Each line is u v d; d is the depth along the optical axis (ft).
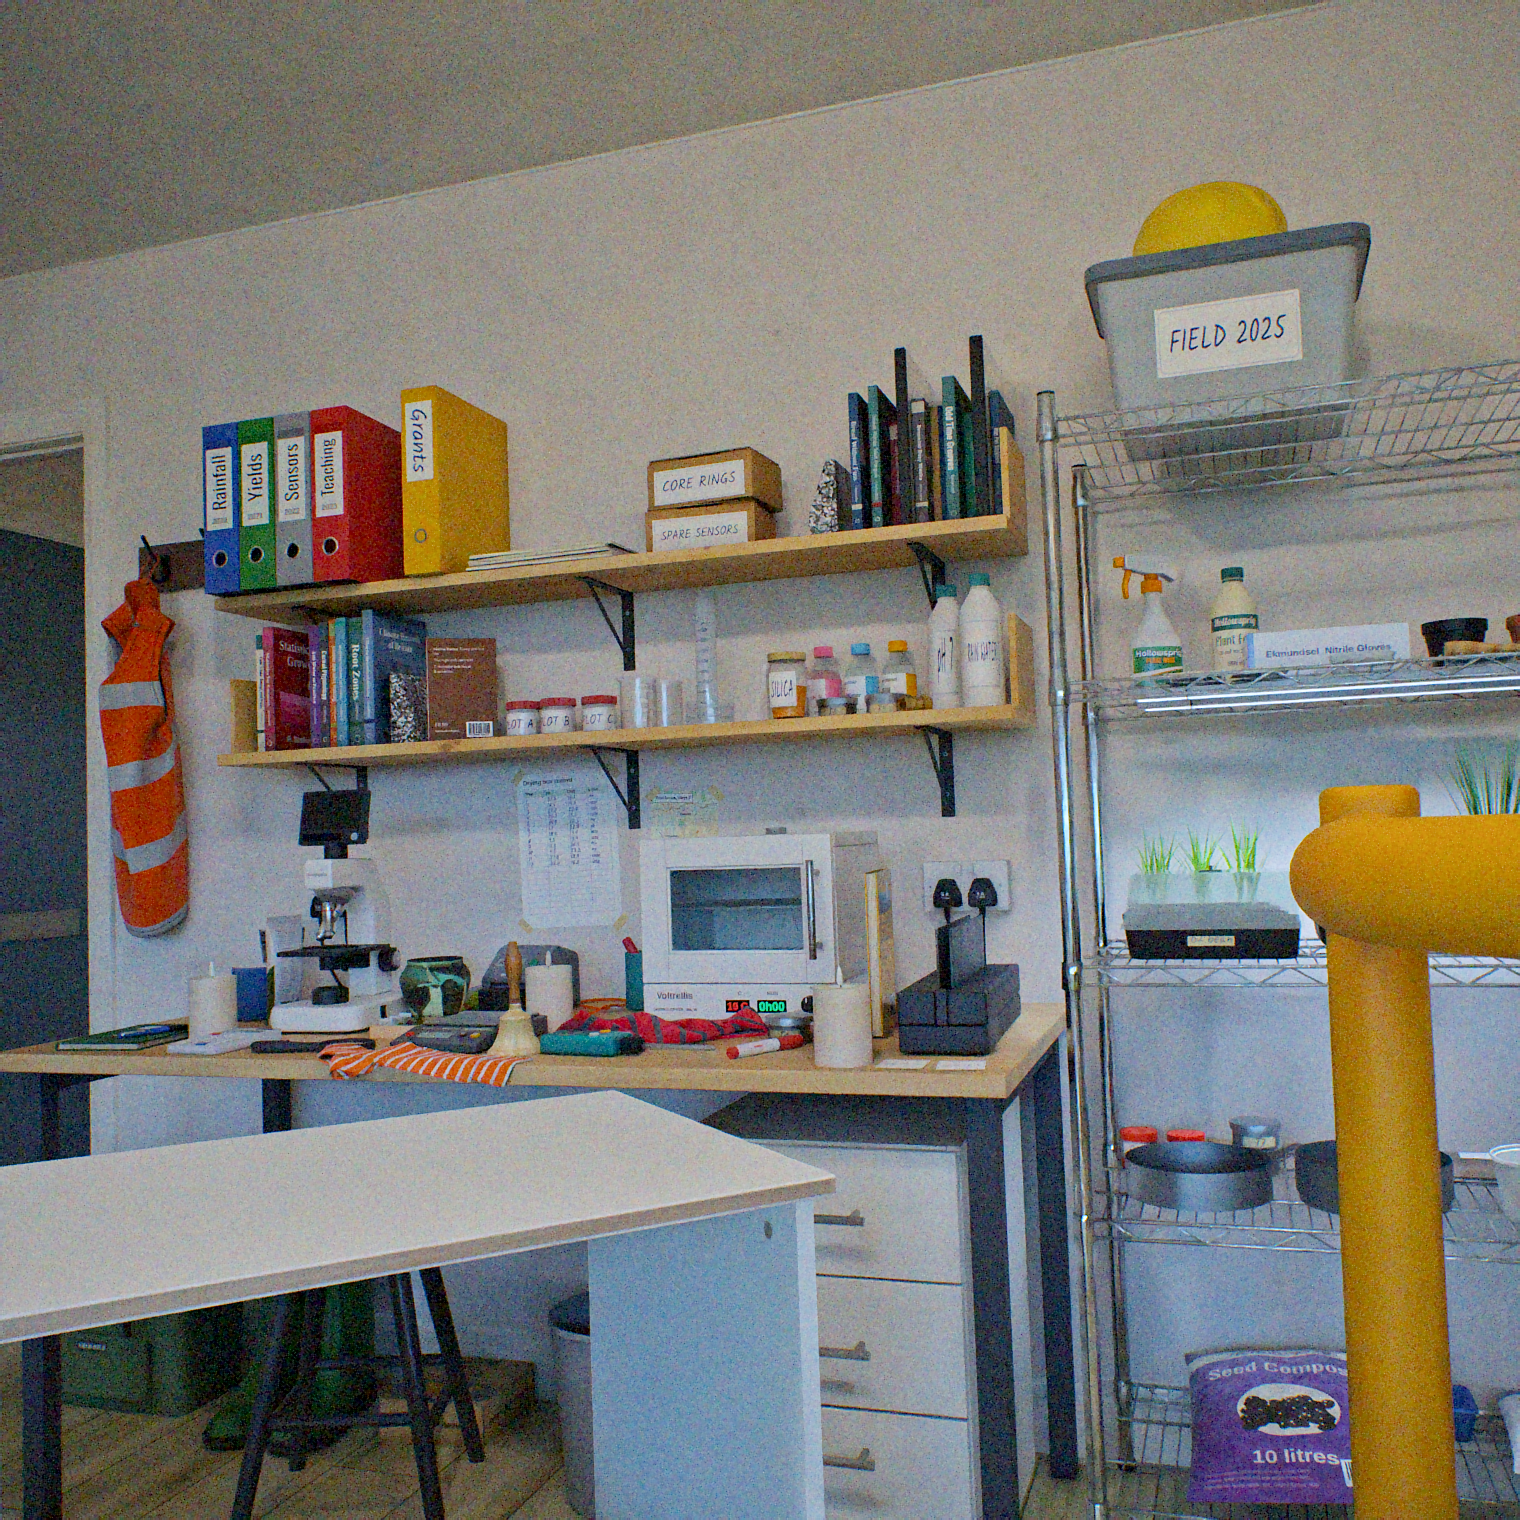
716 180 8.660
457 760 9.056
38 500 13.810
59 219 9.546
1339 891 2.816
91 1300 2.895
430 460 8.238
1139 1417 7.525
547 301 9.010
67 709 14.024
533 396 9.017
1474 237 7.263
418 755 8.421
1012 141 8.069
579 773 8.806
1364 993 3.792
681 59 7.855
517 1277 8.813
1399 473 7.336
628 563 7.888
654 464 8.061
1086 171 7.925
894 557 7.887
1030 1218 7.803
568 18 7.425
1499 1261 5.687
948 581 8.091
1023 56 7.949
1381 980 3.773
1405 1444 3.703
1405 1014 3.760
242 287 9.796
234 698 8.889
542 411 8.991
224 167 8.905
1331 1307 7.288
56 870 13.792
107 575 10.032
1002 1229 5.658
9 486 13.488
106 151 8.650
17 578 13.526
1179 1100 7.571
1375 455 7.264
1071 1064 6.240
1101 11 7.535
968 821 8.000
